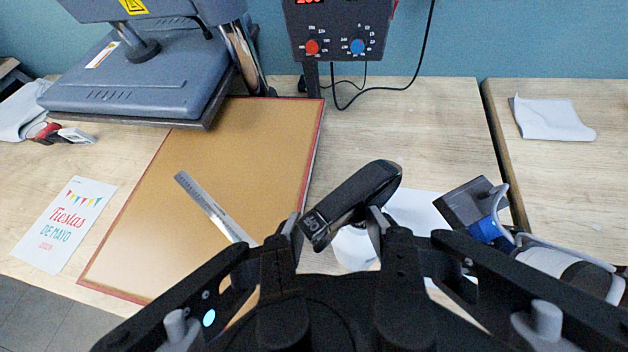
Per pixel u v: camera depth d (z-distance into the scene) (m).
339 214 0.117
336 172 0.526
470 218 0.237
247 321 0.054
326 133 0.590
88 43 0.792
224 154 0.446
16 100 0.877
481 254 0.069
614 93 0.520
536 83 0.569
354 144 0.558
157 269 0.347
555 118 0.505
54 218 0.582
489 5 0.461
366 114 0.602
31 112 0.789
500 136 0.520
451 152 0.507
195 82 0.423
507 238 0.220
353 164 0.530
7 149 0.771
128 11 0.386
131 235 0.385
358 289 0.061
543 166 0.459
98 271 0.360
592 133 0.459
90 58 0.544
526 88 0.566
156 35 0.552
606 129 0.478
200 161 0.446
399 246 0.072
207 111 0.430
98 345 0.051
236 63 0.457
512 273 0.059
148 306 0.063
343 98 0.646
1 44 0.891
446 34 0.531
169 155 0.468
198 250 0.353
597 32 0.465
